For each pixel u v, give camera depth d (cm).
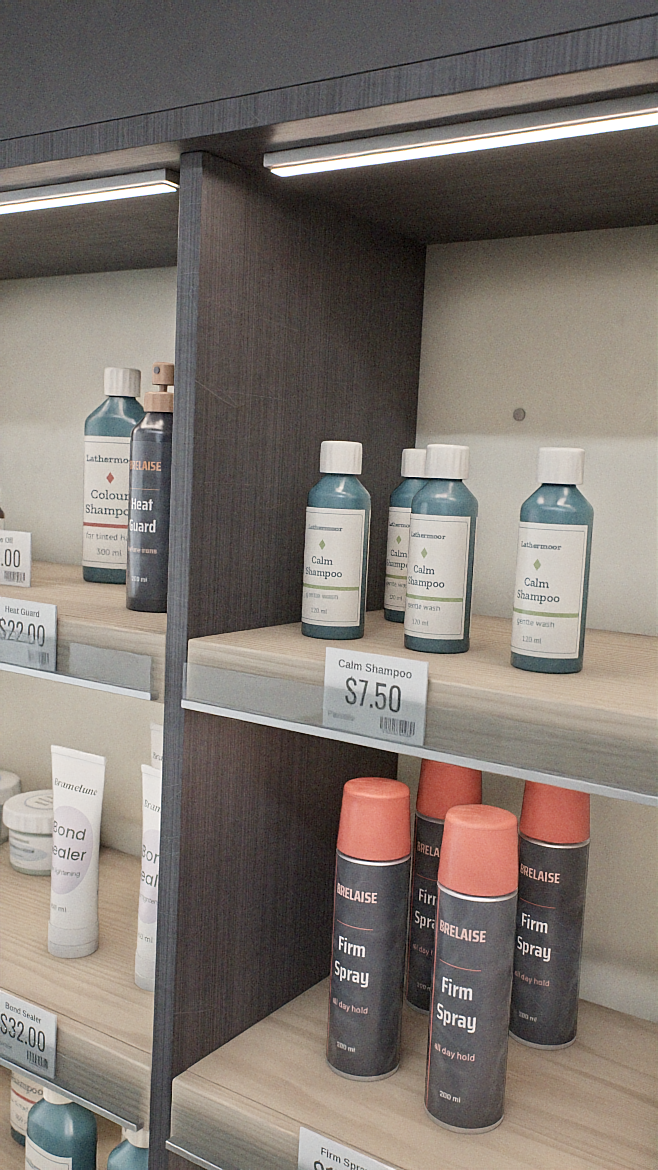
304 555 70.8
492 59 51.8
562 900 75.1
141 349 105.3
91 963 86.1
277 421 73.1
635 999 81.9
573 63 49.6
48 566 109.1
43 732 116.6
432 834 79.0
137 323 105.4
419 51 53.9
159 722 107.1
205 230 65.2
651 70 49.1
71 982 82.8
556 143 60.0
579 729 53.6
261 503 72.5
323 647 66.7
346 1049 71.2
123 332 106.5
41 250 97.8
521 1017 76.8
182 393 66.4
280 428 73.4
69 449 111.7
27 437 115.0
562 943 75.5
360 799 69.7
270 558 73.9
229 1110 68.0
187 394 66.2
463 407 86.6
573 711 53.7
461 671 60.6
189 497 66.6
